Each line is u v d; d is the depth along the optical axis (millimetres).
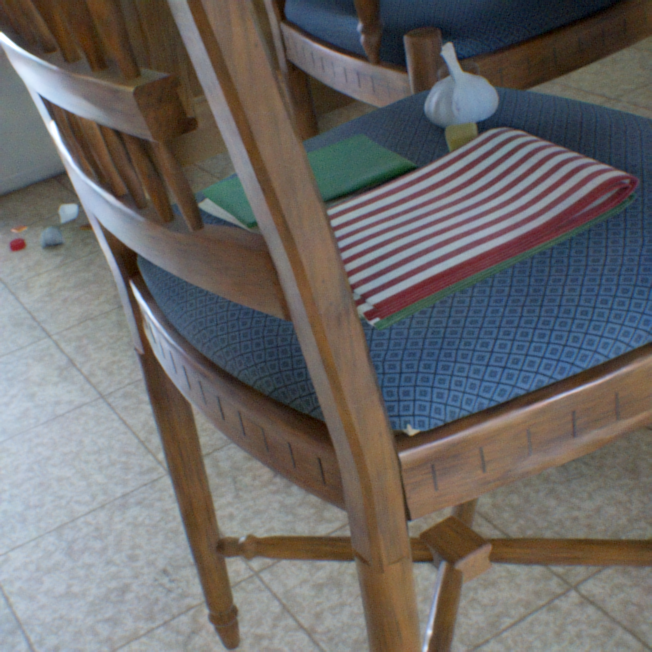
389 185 866
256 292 645
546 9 1338
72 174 842
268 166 559
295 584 1252
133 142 668
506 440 717
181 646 1201
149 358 1012
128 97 605
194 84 2266
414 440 700
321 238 594
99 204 782
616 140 918
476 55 1325
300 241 587
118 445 1553
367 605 747
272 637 1189
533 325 713
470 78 975
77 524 1417
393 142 998
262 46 533
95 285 2005
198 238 663
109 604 1278
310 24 1499
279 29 1625
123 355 1768
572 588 1172
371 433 668
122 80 614
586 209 789
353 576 1246
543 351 707
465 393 696
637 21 1420
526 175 826
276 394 751
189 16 516
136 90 600
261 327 771
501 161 852
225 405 813
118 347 1793
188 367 846
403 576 731
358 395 651
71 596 1302
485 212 804
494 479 725
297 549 1091
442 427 706
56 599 1302
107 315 1896
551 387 722
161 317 901
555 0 1345
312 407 724
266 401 768
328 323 618
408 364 698
